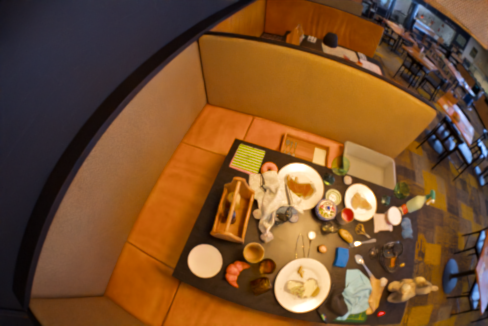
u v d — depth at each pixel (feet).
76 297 1.970
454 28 11.605
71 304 1.629
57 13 1.016
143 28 2.626
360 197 3.250
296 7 7.087
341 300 2.266
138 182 3.644
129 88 2.631
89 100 2.224
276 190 3.069
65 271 1.816
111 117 2.354
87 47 1.779
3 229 0.899
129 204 3.487
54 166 1.864
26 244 1.215
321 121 4.714
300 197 3.272
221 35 3.764
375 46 6.973
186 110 4.704
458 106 5.928
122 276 3.212
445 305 2.895
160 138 4.006
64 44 1.389
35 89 1.240
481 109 9.426
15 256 1.025
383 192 3.314
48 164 1.746
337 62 3.325
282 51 3.512
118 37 2.228
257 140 5.154
